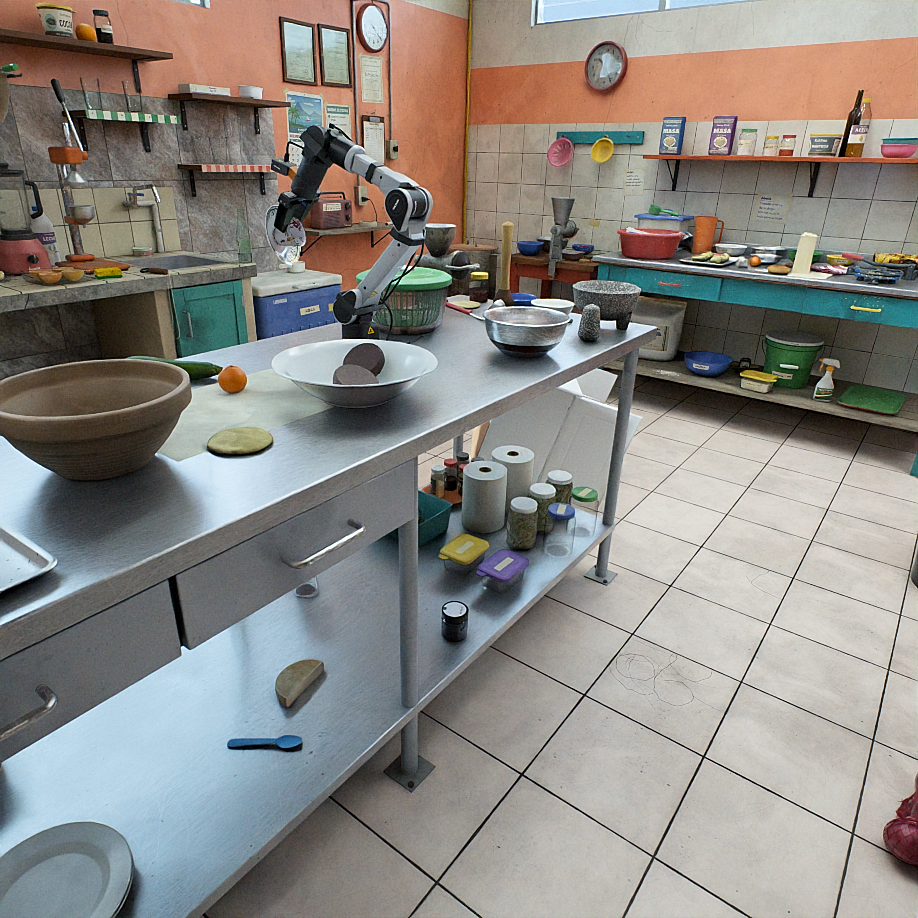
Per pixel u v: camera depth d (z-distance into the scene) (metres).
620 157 4.211
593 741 1.671
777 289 3.271
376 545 2.087
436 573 1.953
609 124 4.188
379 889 1.321
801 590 2.287
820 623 2.123
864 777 1.589
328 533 1.044
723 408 3.987
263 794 1.265
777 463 3.263
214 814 1.225
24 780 1.282
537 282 4.863
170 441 1.113
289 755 1.349
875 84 3.328
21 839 1.173
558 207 3.965
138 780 1.288
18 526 0.852
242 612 0.942
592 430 2.614
